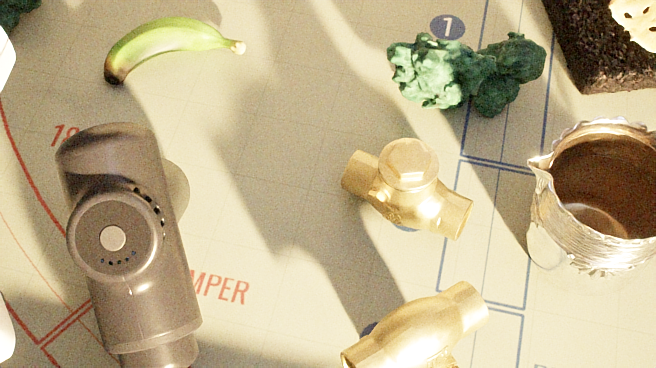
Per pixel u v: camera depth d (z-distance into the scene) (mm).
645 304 490
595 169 504
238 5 626
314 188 536
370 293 495
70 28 613
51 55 598
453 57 525
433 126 563
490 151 552
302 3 627
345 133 560
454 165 546
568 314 487
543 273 491
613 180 506
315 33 610
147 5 626
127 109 571
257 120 566
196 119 566
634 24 567
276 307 490
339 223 521
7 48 239
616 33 578
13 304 490
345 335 480
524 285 497
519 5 627
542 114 569
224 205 528
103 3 627
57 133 560
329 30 612
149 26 580
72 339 478
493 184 537
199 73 589
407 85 540
